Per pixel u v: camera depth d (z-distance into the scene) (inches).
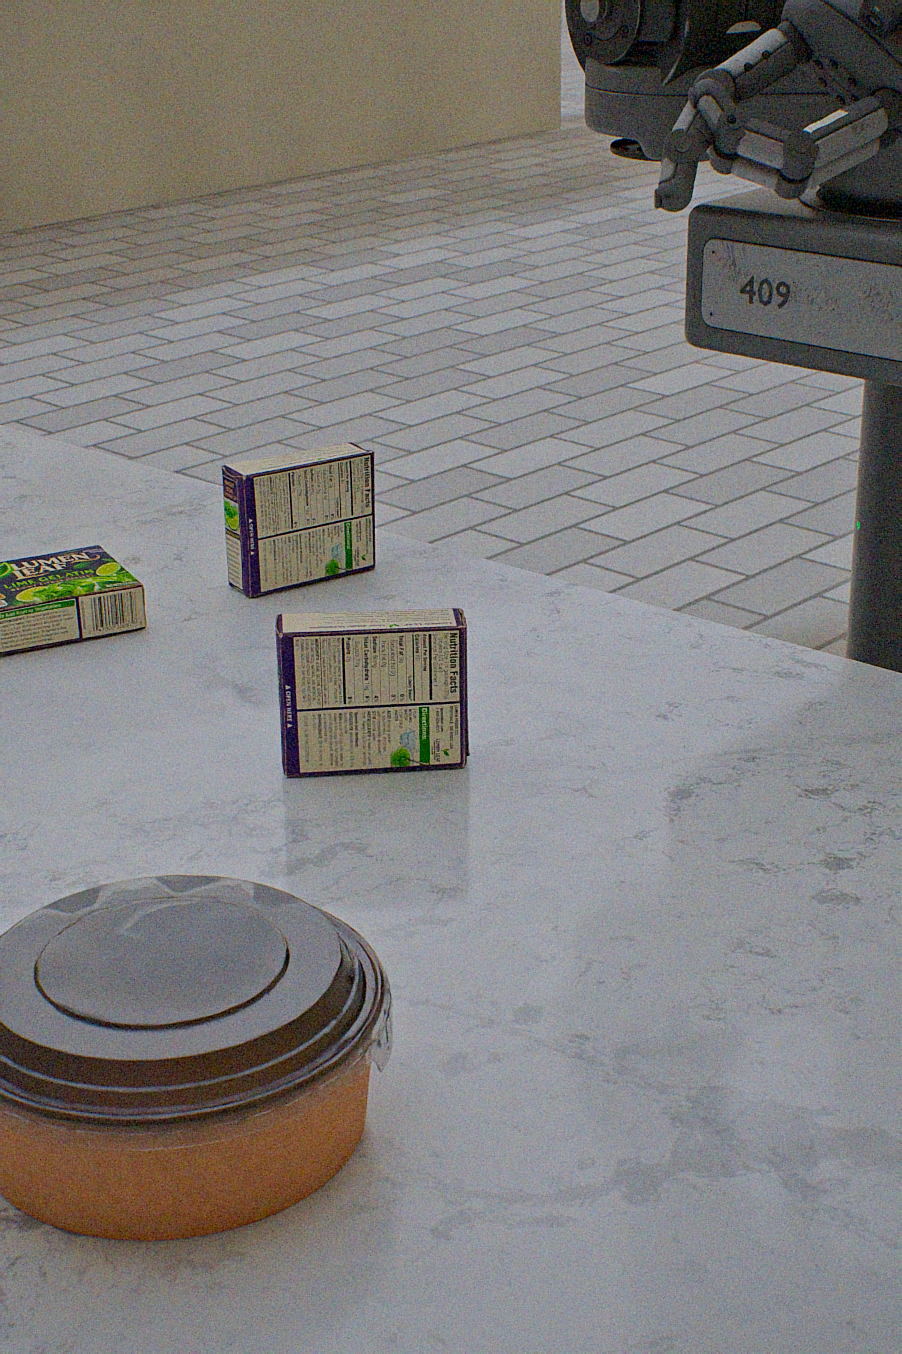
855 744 40.54
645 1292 26.18
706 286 46.11
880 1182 28.13
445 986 32.71
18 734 41.41
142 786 39.23
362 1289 26.28
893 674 43.60
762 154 34.34
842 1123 29.35
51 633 45.30
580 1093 30.06
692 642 45.30
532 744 40.71
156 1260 26.84
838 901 35.00
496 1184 28.17
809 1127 29.27
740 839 37.04
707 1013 31.93
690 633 45.77
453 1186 28.14
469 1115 29.60
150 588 48.65
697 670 43.91
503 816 37.95
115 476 56.31
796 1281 26.34
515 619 46.63
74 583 45.72
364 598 47.91
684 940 33.90
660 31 42.92
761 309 45.35
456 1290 26.25
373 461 48.58
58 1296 26.25
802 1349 25.23
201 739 41.09
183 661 44.67
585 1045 31.18
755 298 45.37
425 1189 28.09
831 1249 26.89
